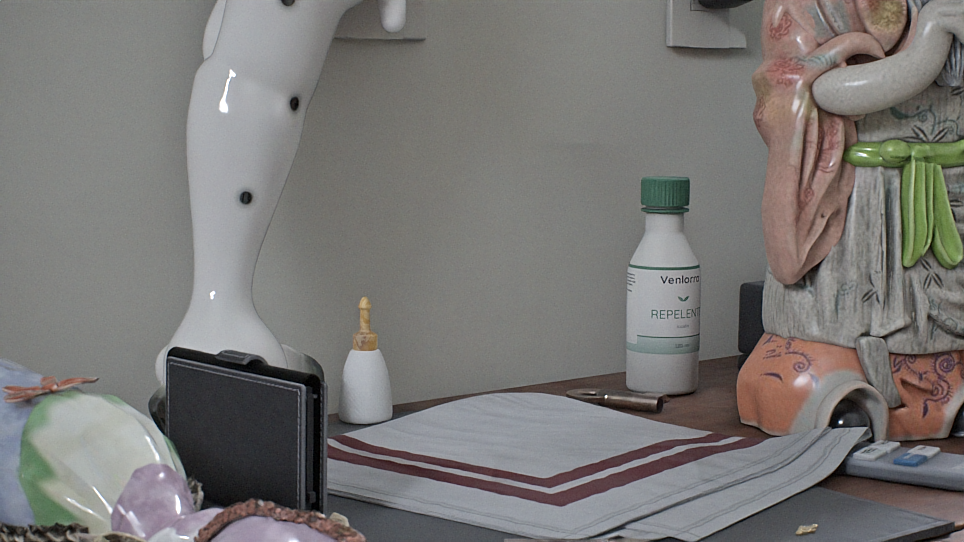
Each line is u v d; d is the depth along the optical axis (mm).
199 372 647
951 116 779
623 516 622
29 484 491
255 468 624
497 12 920
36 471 493
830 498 668
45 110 757
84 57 767
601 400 873
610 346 1000
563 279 971
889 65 749
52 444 495
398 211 890
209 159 746
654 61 1001
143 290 798
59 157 764
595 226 983
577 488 665
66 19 760
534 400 840
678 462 712
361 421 808
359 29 855
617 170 990
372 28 860
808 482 687
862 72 753
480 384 938
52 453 493
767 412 802
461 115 911
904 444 787
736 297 1068
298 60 754
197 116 750
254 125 746
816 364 790
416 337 906
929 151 773
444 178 908
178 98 800
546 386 937
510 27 927
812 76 764
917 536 618
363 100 869
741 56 1050
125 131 784
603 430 778
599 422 798
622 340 1006
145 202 794
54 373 772
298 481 605
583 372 988
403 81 884
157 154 795
